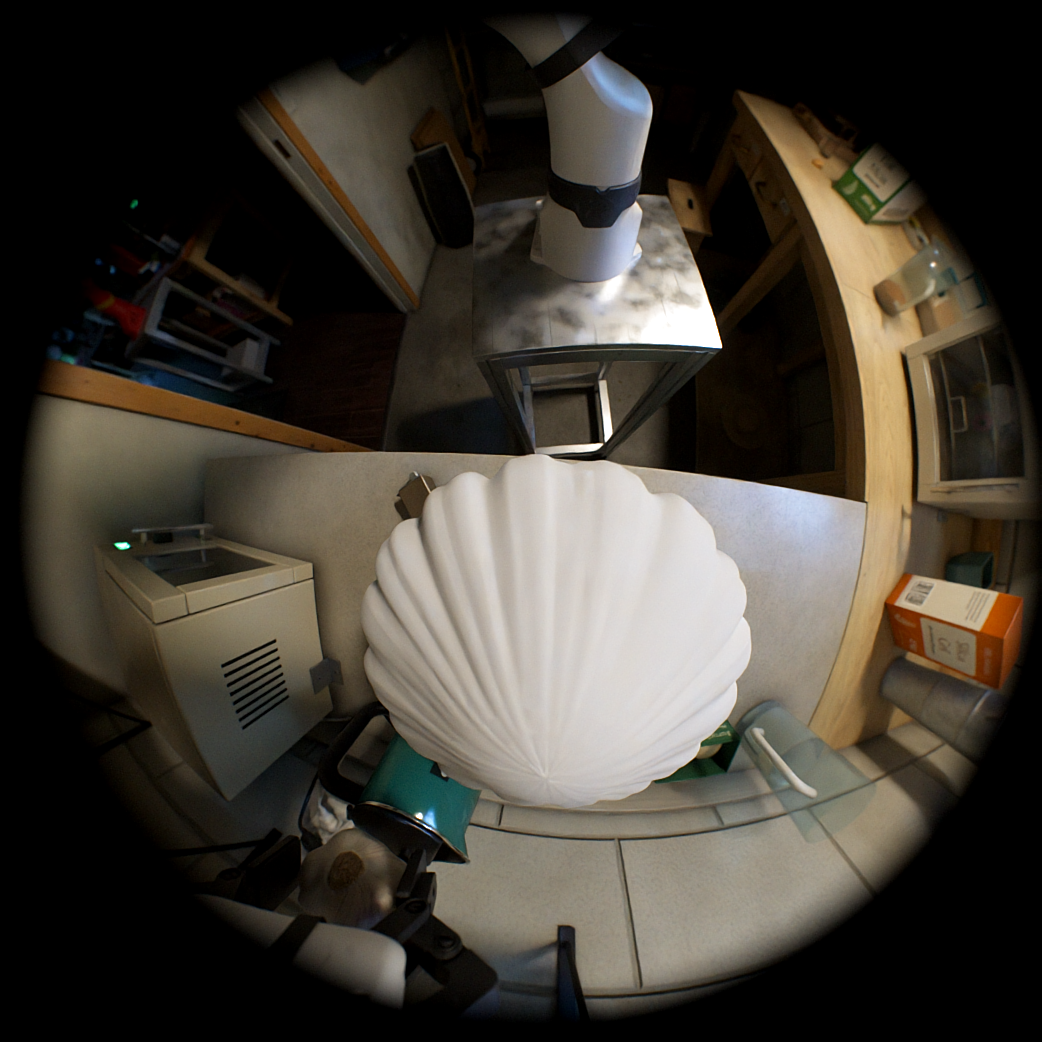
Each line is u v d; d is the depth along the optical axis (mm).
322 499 370
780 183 274
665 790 316
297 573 330
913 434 256
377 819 144
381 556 154
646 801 300
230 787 153
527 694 93
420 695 119
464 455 343
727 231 1019
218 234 928
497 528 130
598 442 1197
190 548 290
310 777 269
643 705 94
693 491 317
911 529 267
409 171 743
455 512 137
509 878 190
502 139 1108
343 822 215
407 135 599
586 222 216
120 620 148
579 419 1199
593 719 88
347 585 373
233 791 154
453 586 122
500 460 339
